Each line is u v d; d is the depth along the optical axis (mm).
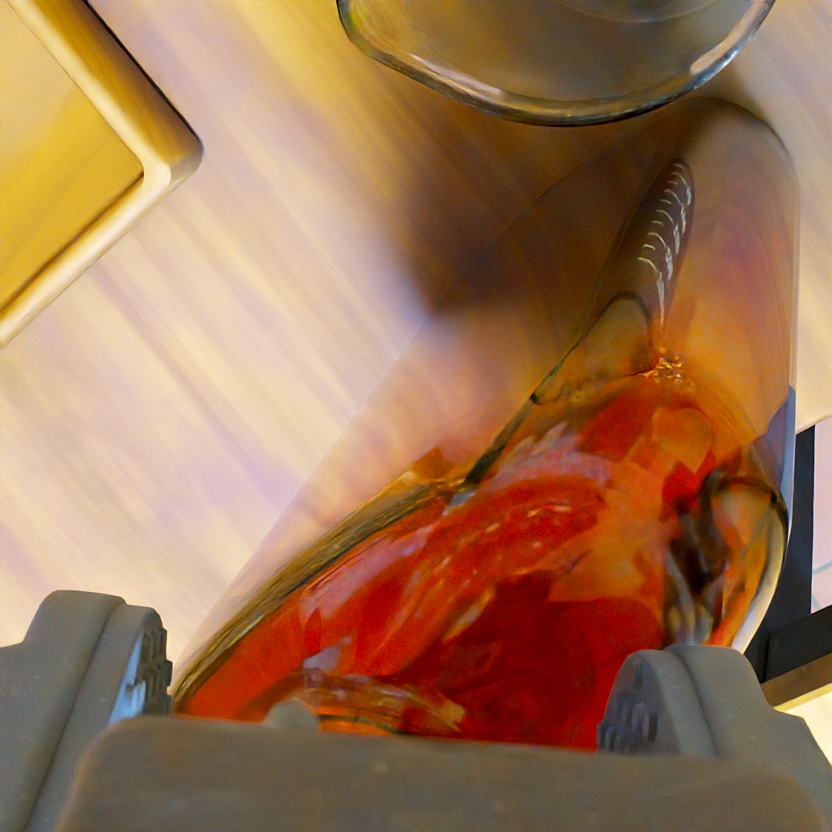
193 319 337
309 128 306
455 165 301
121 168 315
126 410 355
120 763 50
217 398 345
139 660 115
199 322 337
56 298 342
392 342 324
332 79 300
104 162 316
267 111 307
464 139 298
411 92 296
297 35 297
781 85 273
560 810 50
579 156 292
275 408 342
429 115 297
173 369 345
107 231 307
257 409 343
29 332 353
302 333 330
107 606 117
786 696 322
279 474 350
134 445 359
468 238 308
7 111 317
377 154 305
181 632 384
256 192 317
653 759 55
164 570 375
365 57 295
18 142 320
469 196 303
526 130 293
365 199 310
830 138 275
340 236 316
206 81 308
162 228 328
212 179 319
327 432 341
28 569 390
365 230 314
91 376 353
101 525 375
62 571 387
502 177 299
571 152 292
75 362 353
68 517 377
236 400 344
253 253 324
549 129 291
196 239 327
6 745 94
